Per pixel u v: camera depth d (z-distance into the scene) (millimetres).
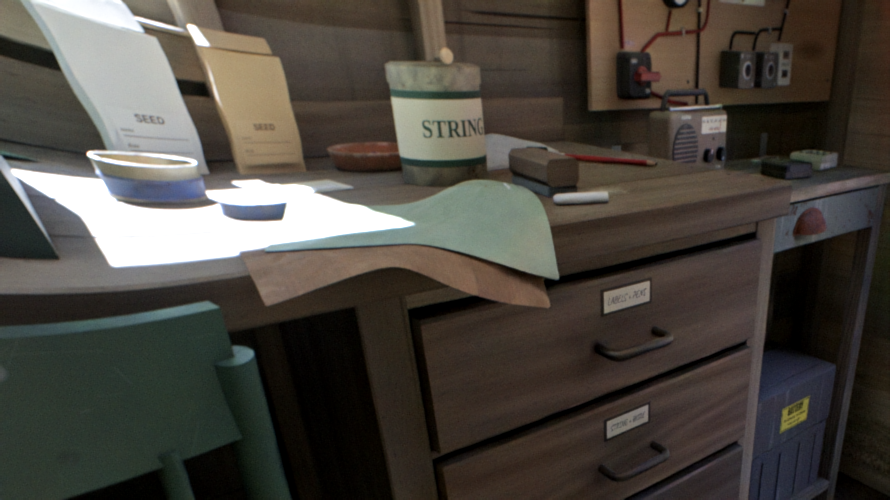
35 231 446
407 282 546
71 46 695
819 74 1619
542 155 735
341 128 934
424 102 722
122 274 443
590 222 654
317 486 1054
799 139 1728
